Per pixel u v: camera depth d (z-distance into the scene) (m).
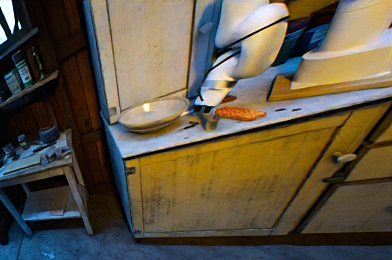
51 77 0.903
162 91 0.728
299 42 0.609
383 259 0.637
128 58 0.687
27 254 1.445
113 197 1.477
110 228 1.269
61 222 1.538
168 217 0.854
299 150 0.526
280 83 0.530
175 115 0.570
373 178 0.517
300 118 0.444
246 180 0.630
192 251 0.934
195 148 0.599
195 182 0.690
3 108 1.386
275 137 0.516
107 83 0.758
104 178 1.578
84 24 0.927
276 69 0.610
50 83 1.167
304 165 0.549
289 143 0.521
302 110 0.443
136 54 0.672
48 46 0.966
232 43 0.444
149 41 0.638
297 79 0.493
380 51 0.381
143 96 0.759
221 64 0.494
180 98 0.631
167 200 0.787
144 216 0.894
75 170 1.398
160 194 0.775
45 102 1.172
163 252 0.995
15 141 1.573
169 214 0.839
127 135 0.742
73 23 0.936
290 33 0.597
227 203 0.714
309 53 0.474
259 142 0.541
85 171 1.479
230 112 0.541
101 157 1.441
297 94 0.476
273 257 0.776
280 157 0.552
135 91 0.754
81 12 0.899
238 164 0.601
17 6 0.917
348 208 0.593
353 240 0.704
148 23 0.609
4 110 1.395
